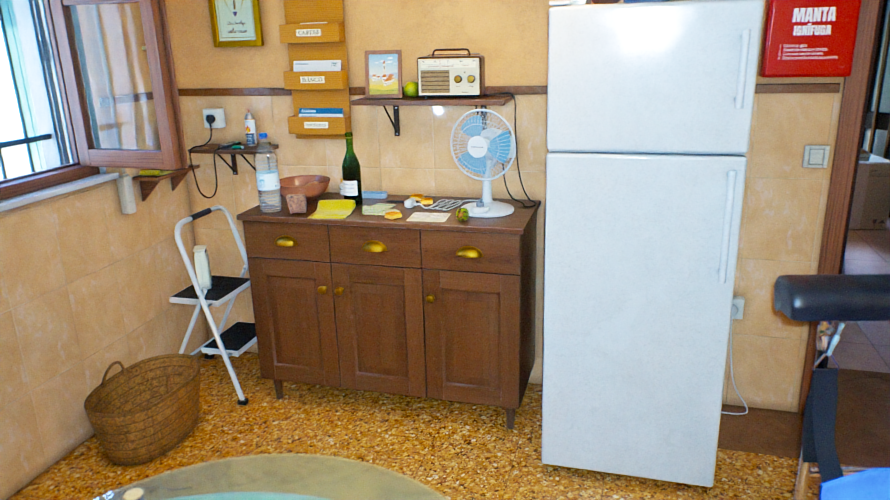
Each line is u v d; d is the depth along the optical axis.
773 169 2.538
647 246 2.100
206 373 3.256
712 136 1.956
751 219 2.612
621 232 2.110
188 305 3.332
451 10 2.691
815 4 2.255
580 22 1.964
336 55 2.855
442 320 2.615
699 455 2.256
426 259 2.556
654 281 2.126
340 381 2.835
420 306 2.622
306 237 2.671
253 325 3.219
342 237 2.627
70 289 2.621
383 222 2.544
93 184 2.659
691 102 1.945
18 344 2.410
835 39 2.269
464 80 2.621
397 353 2.714
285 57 2.942
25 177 2.491
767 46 2.341
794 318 1.434
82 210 2.657
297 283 2.751
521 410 2.857
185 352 3.329
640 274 2.132
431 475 2.454
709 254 2.056
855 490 1.469
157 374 2.897
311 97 2.942
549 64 2.024
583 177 2.092
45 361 2.526
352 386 2.819
